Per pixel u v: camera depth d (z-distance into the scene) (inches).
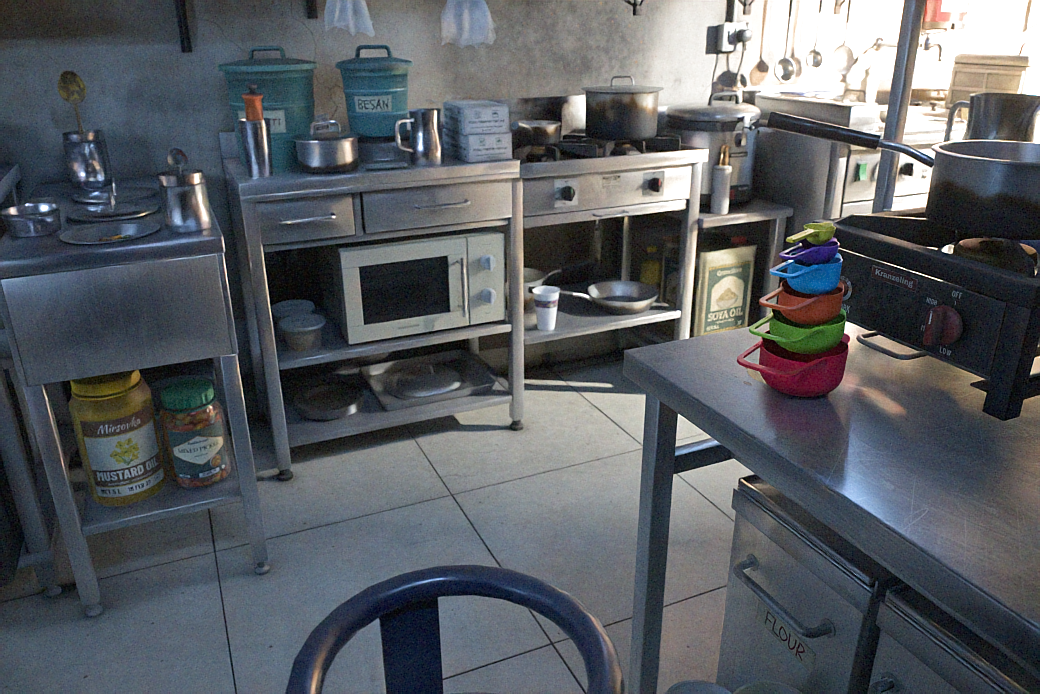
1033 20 129.49
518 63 97.19
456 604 67.19
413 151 80.23
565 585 69.29
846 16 107.89
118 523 64.22
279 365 81.18
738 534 43.16
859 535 26.54
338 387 93.83
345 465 88.73
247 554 73.88
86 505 66.19
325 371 100.86
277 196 74.39
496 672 60.03
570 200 86.61
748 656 44.09
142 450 64.89
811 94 109.55
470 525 77.80
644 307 98.42
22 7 75.57
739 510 42.50
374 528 77.52
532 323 96.23
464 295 85.32
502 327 90.14
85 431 62.70
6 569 62.06
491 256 86.20
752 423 31.89
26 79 77.68
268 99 78.36
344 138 75.95
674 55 105.33
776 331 33.47
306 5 85.45
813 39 113.33
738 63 109.70
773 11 109.10
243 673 60.17
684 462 41.17
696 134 96.93
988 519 25.51
